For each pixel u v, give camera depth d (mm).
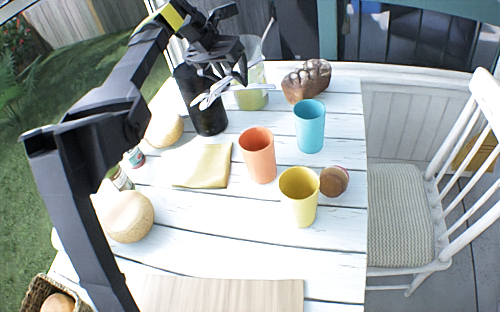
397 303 991
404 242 690
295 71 748
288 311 426
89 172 194
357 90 800
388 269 703
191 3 1339
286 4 1829
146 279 502
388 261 690
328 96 800
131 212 544
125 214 543
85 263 204
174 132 718
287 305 433
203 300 461
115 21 4440
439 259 677
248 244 535
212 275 501
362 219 525
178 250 548
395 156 1374
